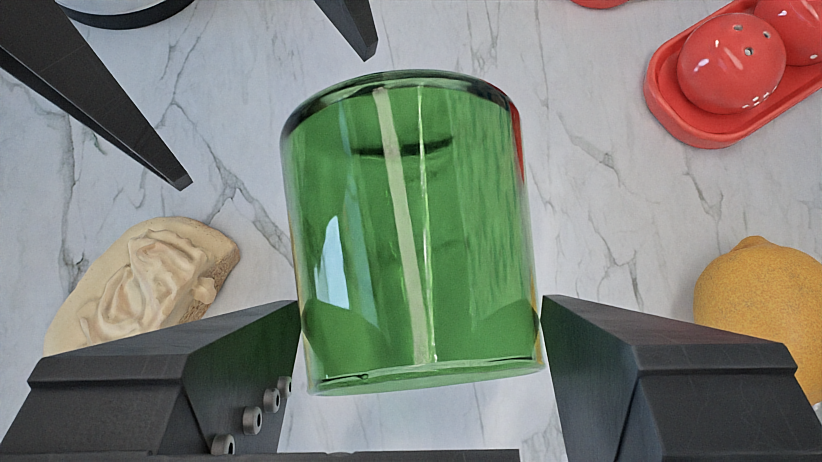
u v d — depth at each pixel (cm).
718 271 36.6
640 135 44.7
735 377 10.8
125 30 46.8
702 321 36.9
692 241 42.3
